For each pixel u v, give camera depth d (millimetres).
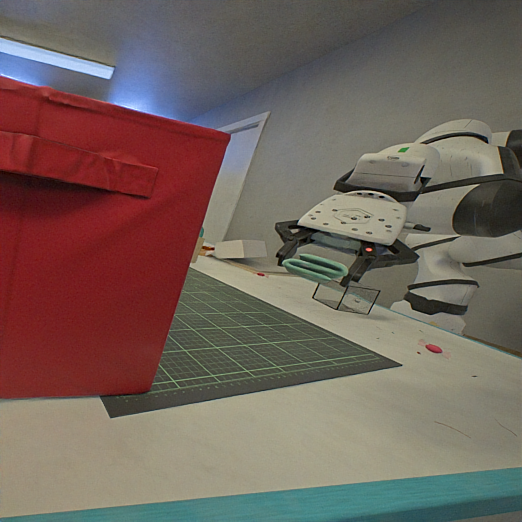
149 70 2330
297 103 1884
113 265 210
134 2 1550
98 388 240
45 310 209
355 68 1539
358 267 325
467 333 965
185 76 2335
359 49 1539
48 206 186
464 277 761
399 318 661
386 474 218
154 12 1606
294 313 575
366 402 308
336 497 193
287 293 728
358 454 234
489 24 1062
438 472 228
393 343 496
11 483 169
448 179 541
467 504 208
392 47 1378
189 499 176
